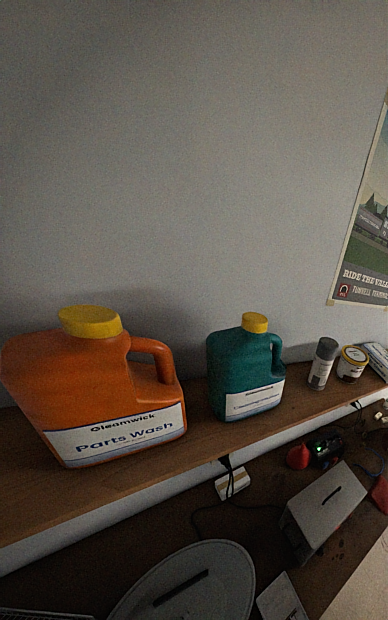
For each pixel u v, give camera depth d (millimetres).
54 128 239
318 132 404
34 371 238
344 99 401
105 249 316
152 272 365
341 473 883
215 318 481
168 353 346
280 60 320
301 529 681
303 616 673
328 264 601
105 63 237
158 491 683
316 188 461
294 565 754
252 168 372
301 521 694
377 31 374
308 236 513
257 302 526
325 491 799
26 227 263
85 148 259
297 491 935
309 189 452
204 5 255
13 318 297
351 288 721
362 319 879
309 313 663
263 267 485
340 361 771
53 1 204
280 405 588
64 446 293
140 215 319
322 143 419
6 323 296
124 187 294
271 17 292
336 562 815
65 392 258
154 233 339
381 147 501
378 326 1004
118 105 256
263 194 404
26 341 252
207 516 743
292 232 482
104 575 566
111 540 612
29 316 305
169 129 291
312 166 431
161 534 664
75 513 299
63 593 522
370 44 379
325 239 548
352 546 878
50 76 222
